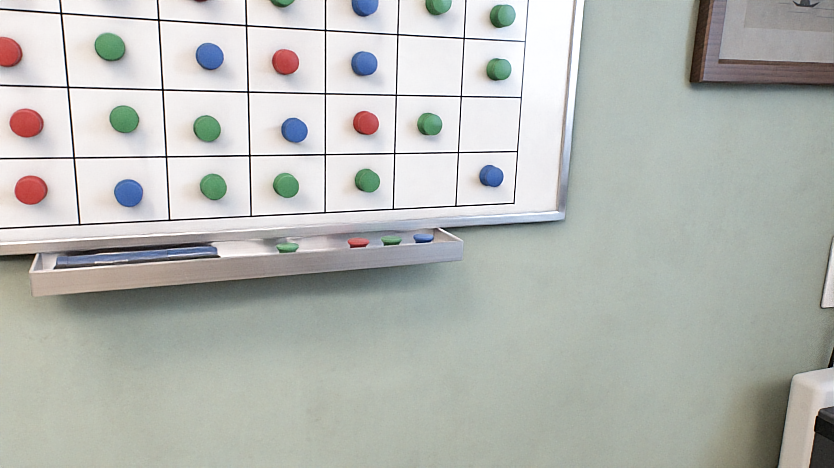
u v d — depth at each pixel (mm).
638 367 961
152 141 639
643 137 876
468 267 818
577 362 916
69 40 596
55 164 613
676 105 885
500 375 871
